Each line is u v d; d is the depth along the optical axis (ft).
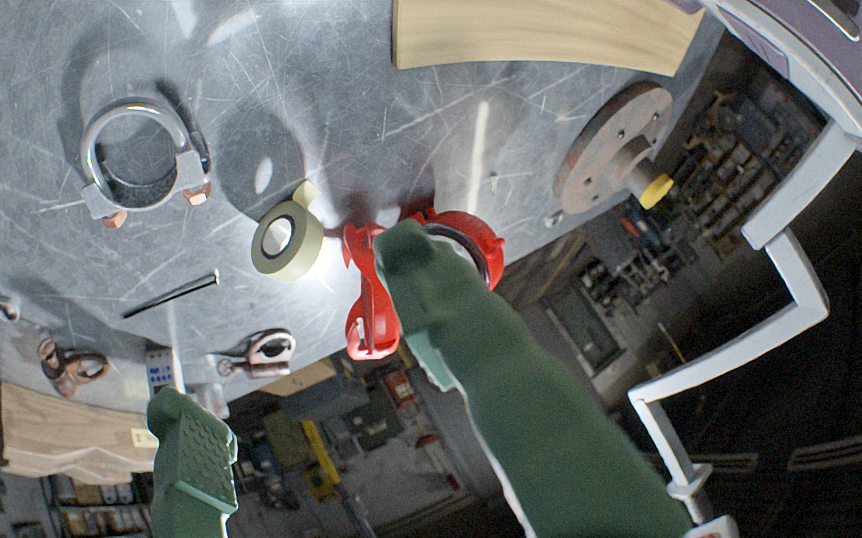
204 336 0.865
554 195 1.392
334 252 0.918
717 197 16.170
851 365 3.297
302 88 0.459
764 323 0.535
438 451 16.679
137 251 0.474
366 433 15.287
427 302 0.212
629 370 18.655
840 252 6.092
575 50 0.618
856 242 5.357
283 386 5.968
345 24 0.394
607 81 0.834
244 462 11.971
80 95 0.176
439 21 0.435
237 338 0.994
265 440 16.456
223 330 0.905
